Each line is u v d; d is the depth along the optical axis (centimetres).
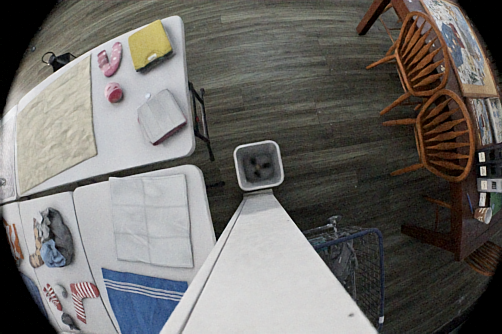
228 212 161.8
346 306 15.7
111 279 75.5
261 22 166.2
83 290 74.8
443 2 89.2
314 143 163.1
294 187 162.2
